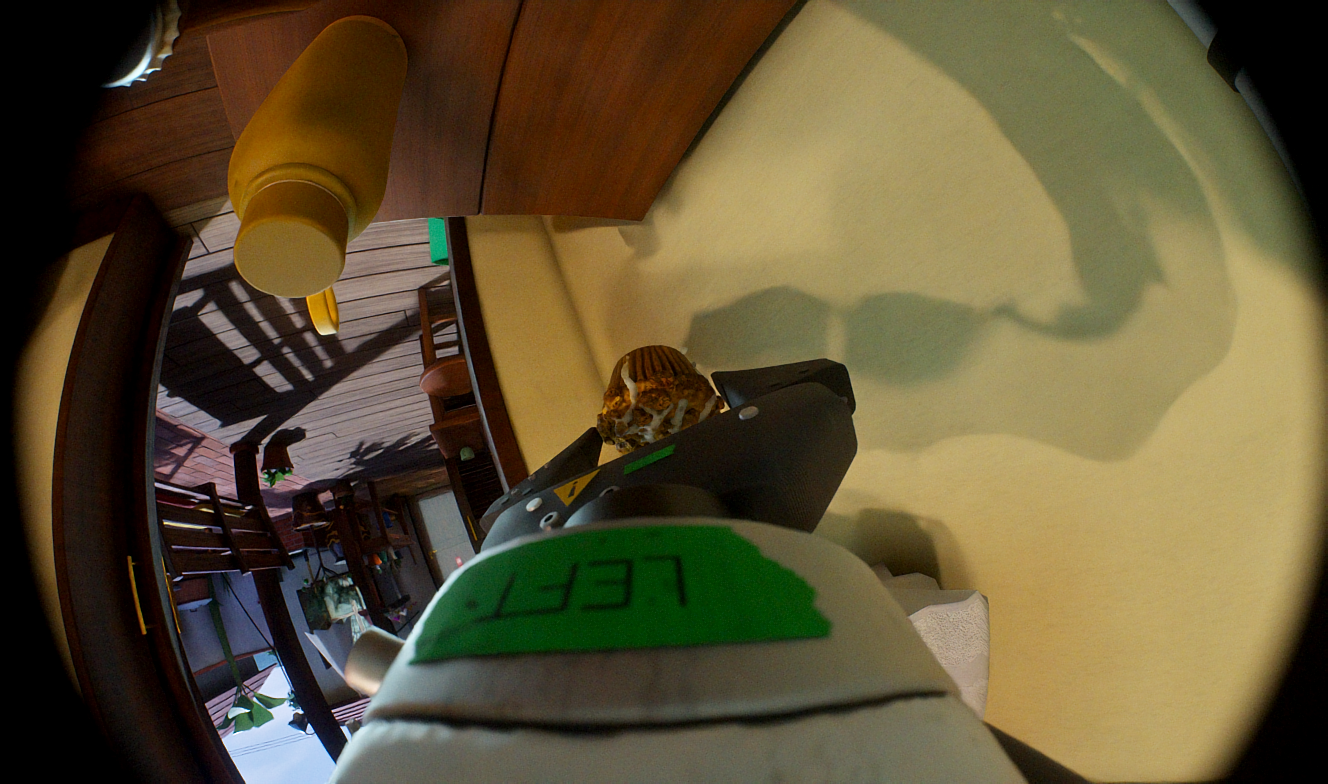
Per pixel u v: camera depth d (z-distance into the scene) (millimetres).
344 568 3239
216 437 925
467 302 579
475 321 576
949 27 106
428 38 111
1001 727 173
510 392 578
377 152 80
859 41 160
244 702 1291
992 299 170
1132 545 102
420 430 2434
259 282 60
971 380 196
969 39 102
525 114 209
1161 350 81
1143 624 84
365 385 1499
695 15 166
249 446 1153
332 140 59
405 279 1062
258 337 763
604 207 365
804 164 248
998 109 116
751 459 71
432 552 4134
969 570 214
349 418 1678
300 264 68
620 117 251
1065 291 127
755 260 325
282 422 1260
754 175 292
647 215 439
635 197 369
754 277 333
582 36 160
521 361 611
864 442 282
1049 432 154
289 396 1150
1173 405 78
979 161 143
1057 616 147
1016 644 175
